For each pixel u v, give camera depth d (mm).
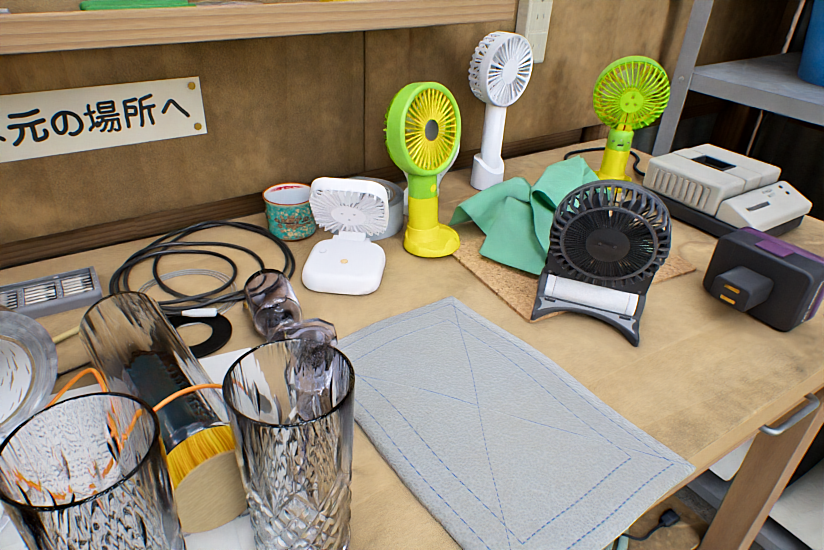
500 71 833
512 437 489
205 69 704
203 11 546
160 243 728
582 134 1226
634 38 1094
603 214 579
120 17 512
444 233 777
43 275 674
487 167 914
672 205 862
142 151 708
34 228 683
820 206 1455
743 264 648
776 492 998
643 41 1112
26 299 611
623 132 900
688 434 505
